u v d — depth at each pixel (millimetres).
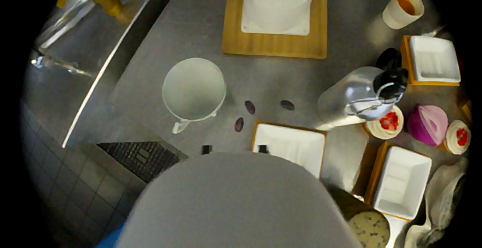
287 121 377
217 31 398
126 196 1324
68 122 416
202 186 53
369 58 371
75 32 430
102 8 427
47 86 428
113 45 417
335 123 336
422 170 312
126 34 421
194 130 390
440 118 303
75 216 1350
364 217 246
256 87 385
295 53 367
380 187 310
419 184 310
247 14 369
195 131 390
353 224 247
